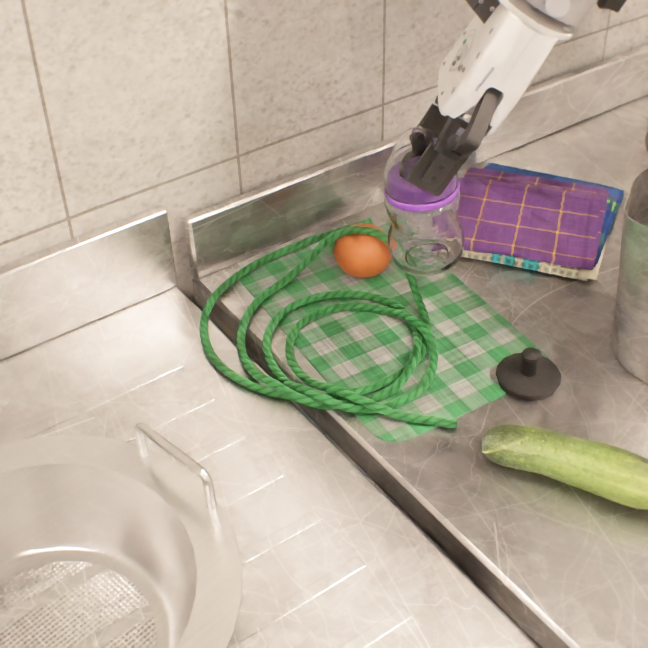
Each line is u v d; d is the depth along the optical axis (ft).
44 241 3.098
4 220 2.966
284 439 2.883
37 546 2.549
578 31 4.158
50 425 2.927
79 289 3.206
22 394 3.042
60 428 2.925
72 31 2.767
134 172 3.169
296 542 2.589
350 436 2.917
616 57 4.332
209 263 3.477
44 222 3.060
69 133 2.944
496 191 3.812
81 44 2.807
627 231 2.743
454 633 2.364
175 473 2.446
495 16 2.355
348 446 2.959
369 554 2.556
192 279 3.518
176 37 2.990
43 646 2.340
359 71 3.526
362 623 2.391
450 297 3.391
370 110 3.665
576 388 3.035
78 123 2.944
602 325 3.271
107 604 2.438
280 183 3.501
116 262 3.240
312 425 2.927
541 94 4.104
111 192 3.156
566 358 3.144
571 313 3.323
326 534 2.609
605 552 2.544
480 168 4.014
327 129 3.585
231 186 3.454
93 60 2.860
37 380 3.092
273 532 2.616
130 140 3.093
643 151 4.184
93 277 3.215
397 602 2.438
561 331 3.249
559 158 4.136
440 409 2.966
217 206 3.389
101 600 2.443
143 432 2.399
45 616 2.404
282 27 3.213
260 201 3.466
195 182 3.346
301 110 3.460
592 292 3.412
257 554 2.552
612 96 4.429
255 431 2.910
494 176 3.935
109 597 2.451
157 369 3.119
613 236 3.679
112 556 2.544
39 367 3.140
